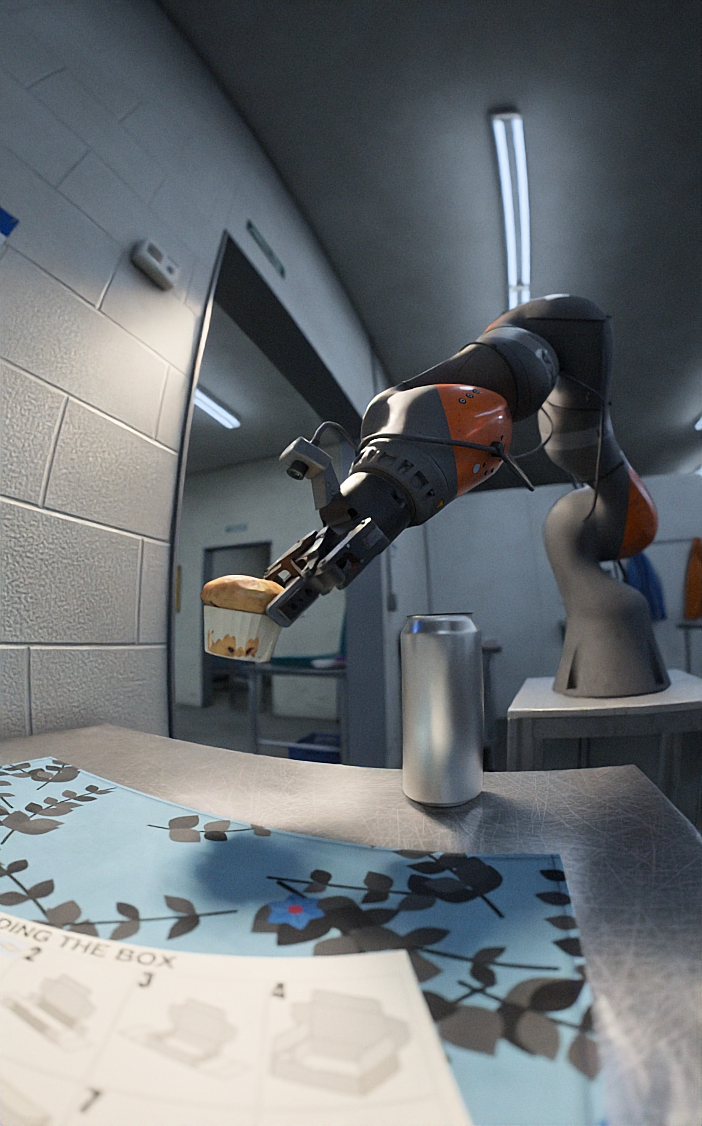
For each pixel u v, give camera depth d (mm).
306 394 1938
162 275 676
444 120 1050
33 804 226
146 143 599
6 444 430
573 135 987
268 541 4659
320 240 1837
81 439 551
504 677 3612
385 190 1487
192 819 247
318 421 4035
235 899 154
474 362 454
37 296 447
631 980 67
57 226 450
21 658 429
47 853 166
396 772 356
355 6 525
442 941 117
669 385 2915
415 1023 71
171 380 757
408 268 2044
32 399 464
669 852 141
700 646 2914
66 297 498
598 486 579
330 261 2001
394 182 1434
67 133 399
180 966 99
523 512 3846
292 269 1444
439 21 562
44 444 487
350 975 100
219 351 2833
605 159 1066
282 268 1339
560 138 1023
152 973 92
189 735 3247
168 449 745
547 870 159
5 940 86
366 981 96
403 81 869
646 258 1625
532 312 531
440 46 679
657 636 3115
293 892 163
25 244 404
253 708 2463
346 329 2153
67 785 275
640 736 2324
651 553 3277
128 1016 66
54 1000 63
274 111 1027
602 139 960
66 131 395
